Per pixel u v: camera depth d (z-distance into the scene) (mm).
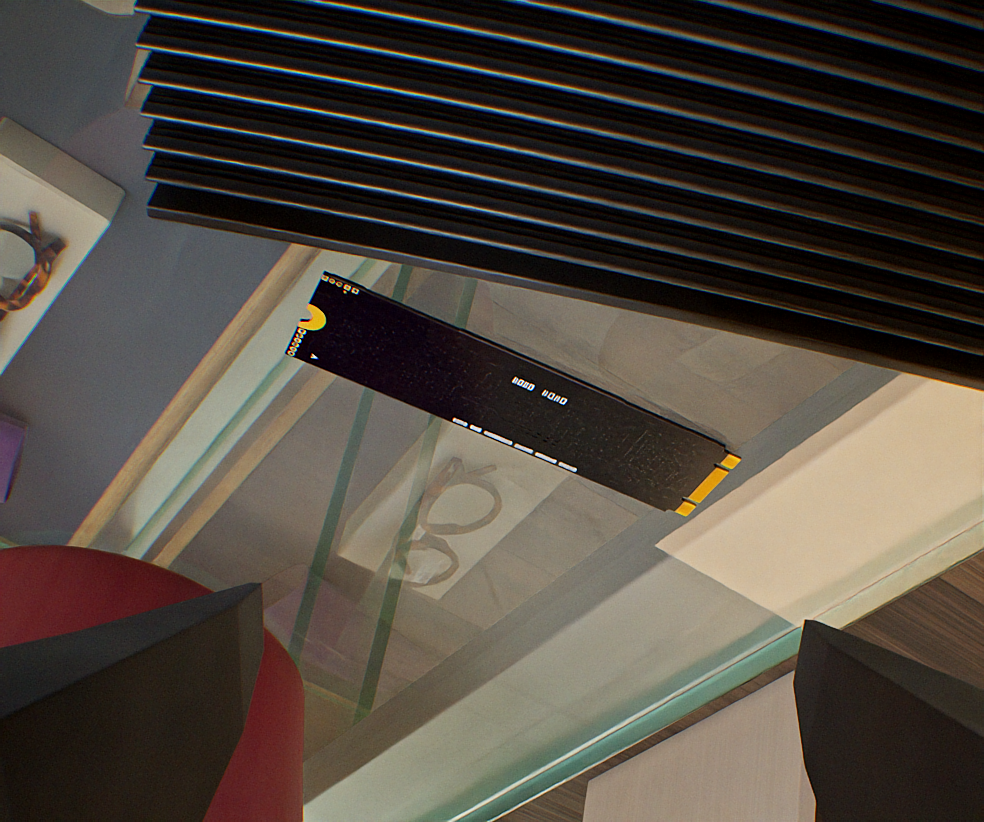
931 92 129
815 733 179
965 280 148
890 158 136
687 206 146
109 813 138
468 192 148
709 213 146
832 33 131
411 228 150
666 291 157
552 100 138
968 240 144
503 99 137
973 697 150
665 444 257
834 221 143
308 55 136
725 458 258
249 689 181
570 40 130
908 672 160
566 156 141
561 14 132
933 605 1888
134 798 144
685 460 260
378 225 155
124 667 138
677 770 2186
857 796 165
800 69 134
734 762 2072
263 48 135
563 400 251
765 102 137
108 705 135
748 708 2103
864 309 155
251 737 301
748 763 2043
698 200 147
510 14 131
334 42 132
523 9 132
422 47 133
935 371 158
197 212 152
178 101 142
